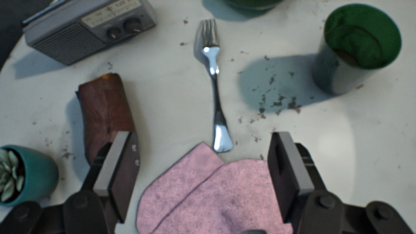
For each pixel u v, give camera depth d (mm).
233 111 312
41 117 366
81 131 347
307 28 317
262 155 295
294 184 86
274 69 314
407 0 299
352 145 279
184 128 319
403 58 285
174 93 332
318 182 91
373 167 268
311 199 79
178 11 358
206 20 343
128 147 104
